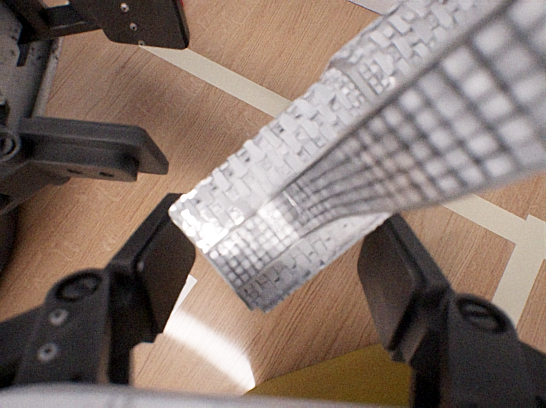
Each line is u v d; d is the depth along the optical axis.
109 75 0.343
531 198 0.284
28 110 0.131
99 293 0.059
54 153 0.095
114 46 0.352
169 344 0.271
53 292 0.058
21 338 0.055
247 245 0.077
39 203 0.310
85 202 0.307
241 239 0.076
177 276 0.091
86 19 0.122
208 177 0.083
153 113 0.328
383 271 0.083
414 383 0.067
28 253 0.298
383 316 0.081
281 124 0.080
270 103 0.323
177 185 0.307
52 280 0.290
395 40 0.073
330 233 0.081
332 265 0.280
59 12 0.126
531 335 0.257
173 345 0.270
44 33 0.125
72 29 0.127
